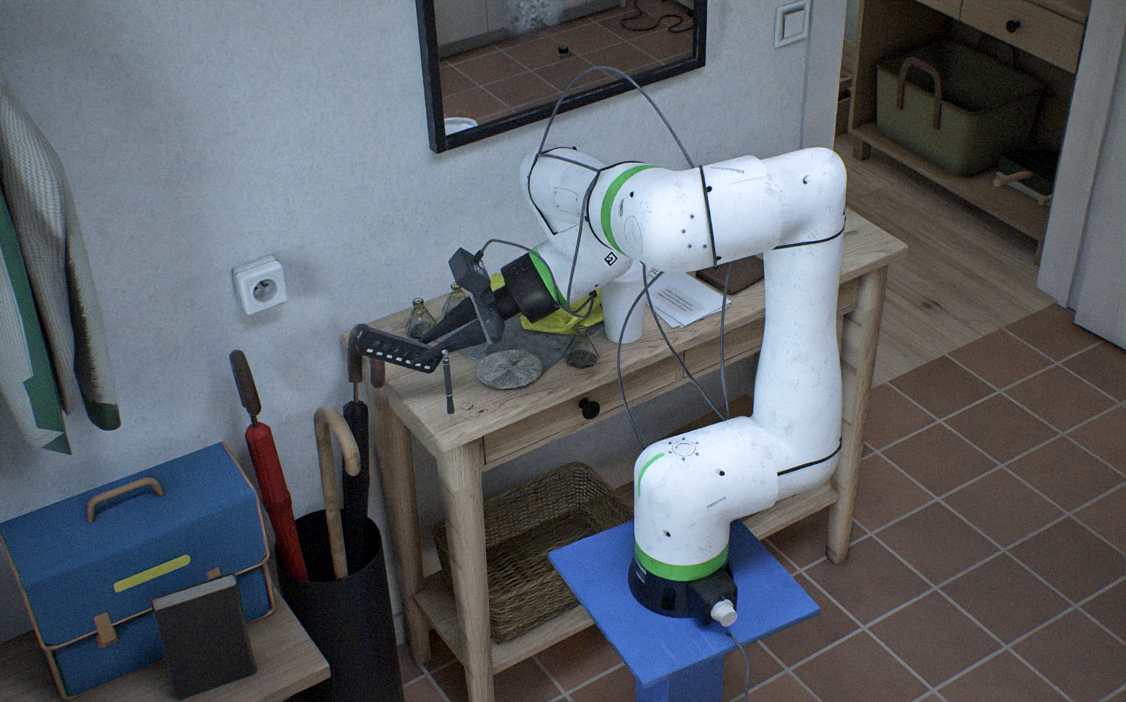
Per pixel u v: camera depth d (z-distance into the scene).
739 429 2.086
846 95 4.793
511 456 2.495
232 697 2.389
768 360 2.043
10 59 2.041
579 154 2.158
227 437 2.570
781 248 1.907
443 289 2.675
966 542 3.276
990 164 4.338
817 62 2.903
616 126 2.712
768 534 3.039
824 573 3.209
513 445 2.481
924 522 3.329
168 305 2.373
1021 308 3.974
